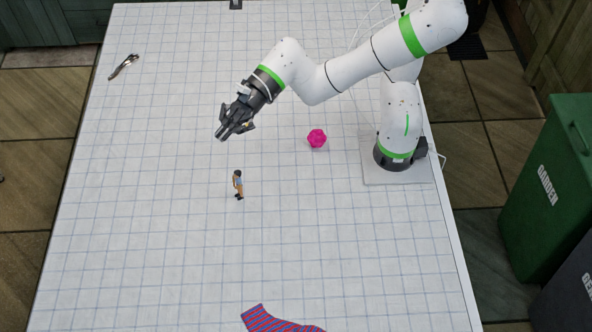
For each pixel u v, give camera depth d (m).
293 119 1.961
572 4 2.772
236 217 1.703
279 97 2.029
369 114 1.980
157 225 1.682
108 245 1.638
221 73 2.106
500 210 2.726
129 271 1.586
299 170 1.819
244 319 1.491
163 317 1.501
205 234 1.664
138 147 1.873
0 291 2.433
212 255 1.620
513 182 2.835
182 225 1.683
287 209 1.723
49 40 3.327
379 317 1.507
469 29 3.544
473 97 3.222
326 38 2.241
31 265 2.514
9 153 2.919
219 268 1.594
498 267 2.531
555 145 1.995
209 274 1.582
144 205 1.727
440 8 1.316
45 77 3.282
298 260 1.613
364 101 2.020
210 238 1.656
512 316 2.385
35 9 3.133
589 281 1.821
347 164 1.837
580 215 1.873
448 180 2.839
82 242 1.643
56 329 1.477
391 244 1.650
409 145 1.701
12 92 3.201
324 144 1.890
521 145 2.991
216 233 1.667
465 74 3.344
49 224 2.650
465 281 1.580
